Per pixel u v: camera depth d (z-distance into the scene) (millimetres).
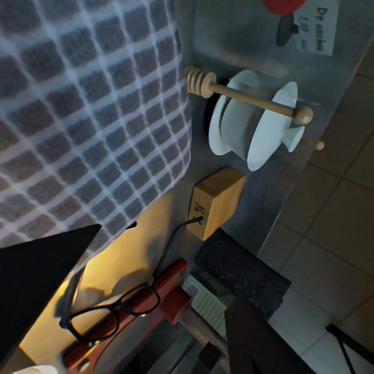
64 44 60
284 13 200
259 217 507
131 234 251
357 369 494
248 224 536
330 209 411
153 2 73
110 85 76
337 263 438
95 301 263
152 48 80
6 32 51
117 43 71
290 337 595
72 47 62
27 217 78
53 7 55
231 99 254
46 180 76
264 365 66
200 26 180
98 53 68
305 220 450
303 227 458
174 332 1068
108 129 87
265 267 422
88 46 65
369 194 362
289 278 528
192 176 292
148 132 104
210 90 188
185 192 299
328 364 543
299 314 547
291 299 547
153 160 110
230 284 432
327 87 338
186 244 398
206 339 359
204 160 295
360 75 318
